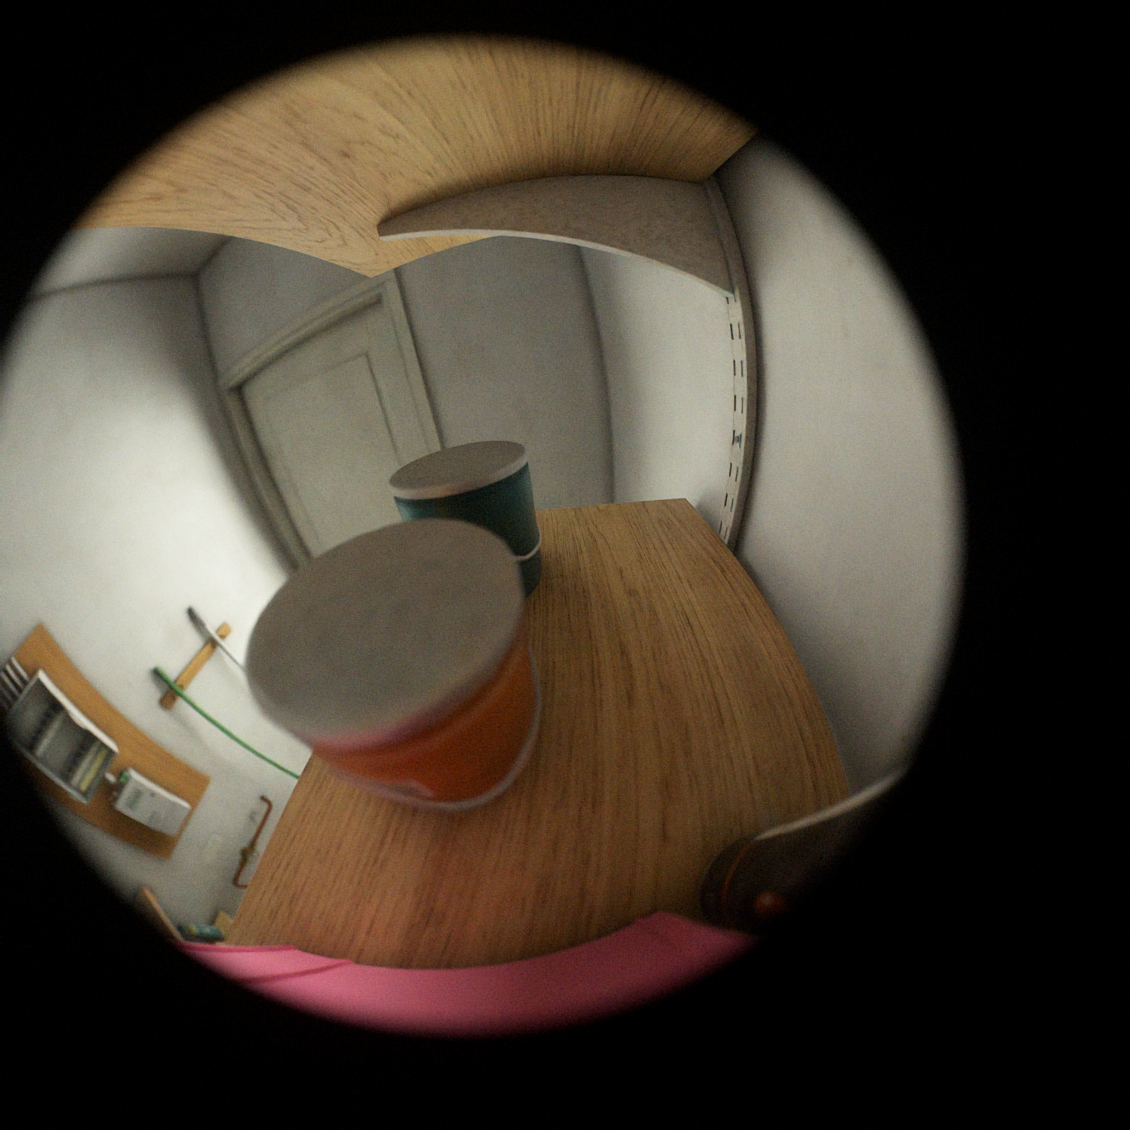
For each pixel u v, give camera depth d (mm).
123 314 357
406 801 66
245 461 1079
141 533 613
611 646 178
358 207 113
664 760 101
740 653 131
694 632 161
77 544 360
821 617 94
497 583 91
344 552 137
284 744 1057
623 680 153
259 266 604
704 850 50
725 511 218
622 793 96
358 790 123
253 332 760
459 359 736
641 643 171
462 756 74
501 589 87
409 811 111
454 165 87
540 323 635
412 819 107
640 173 76
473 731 72
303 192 76
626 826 80
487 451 234
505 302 622
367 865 82
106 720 320
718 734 98
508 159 83
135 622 549
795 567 128
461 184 110
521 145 68
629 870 59
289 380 923
